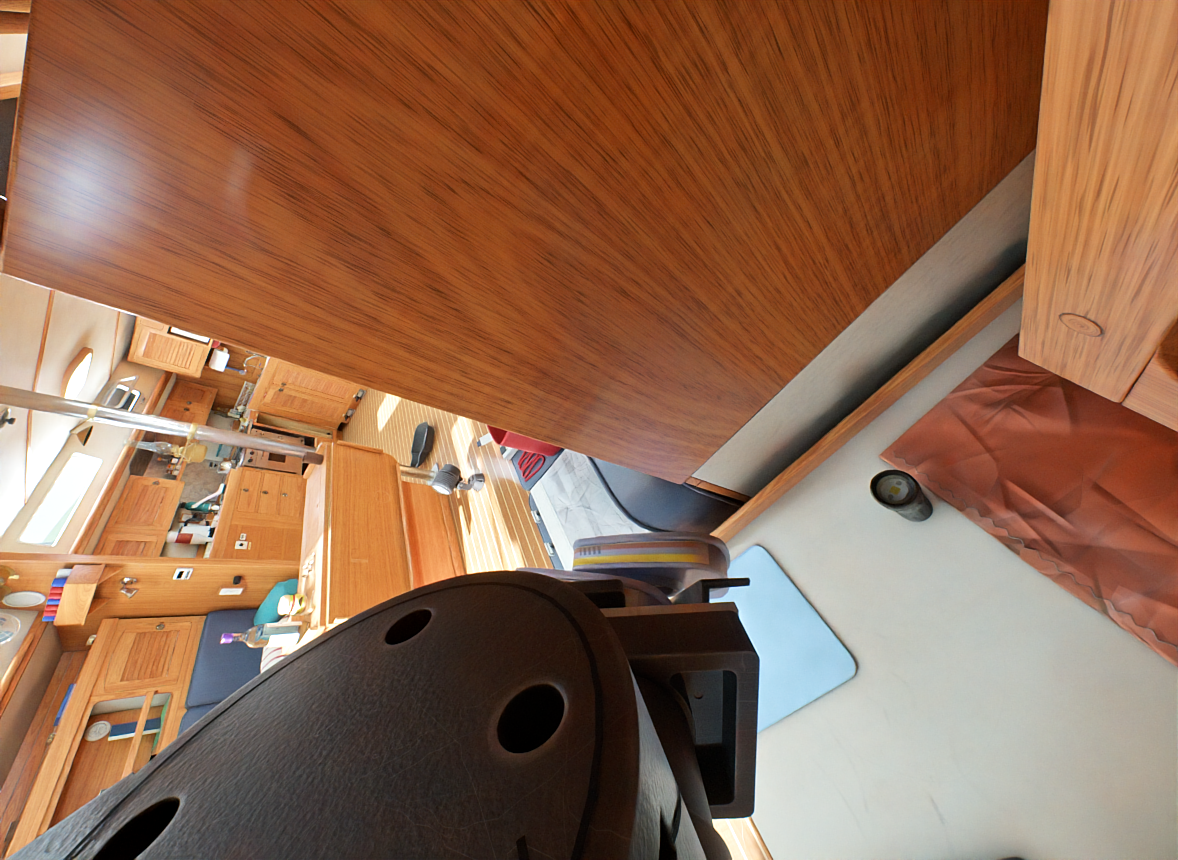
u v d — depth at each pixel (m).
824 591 0.454
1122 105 0.062
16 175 0.132
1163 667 0.297
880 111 0.242
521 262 0.217
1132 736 0.299
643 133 0.198
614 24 0.167
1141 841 0.285
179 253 0.160
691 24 0.177
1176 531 0.304
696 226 0.245
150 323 3.562
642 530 0.933
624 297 0.258
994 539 0.374
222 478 3.979
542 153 0.187
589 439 0.339
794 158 0.240
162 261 0.160
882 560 0.426
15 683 2.132
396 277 0.198
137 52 0.126
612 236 0.228
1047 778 0.319
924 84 0.242
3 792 2.161
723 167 0.226
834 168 0.256
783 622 0.471
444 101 0.162
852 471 0.467
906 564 0.412
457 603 0.059
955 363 0.428
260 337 0.191
